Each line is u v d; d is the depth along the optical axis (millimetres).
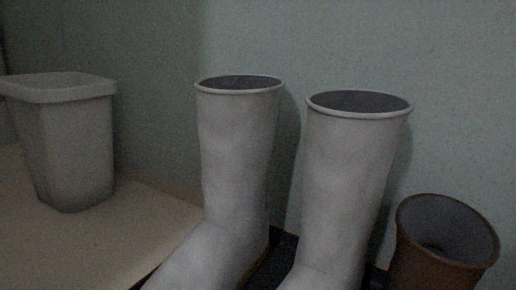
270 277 491
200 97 372
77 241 553
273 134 440
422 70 390
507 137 365
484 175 387
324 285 347
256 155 410
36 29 818
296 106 493
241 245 447
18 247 530
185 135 639
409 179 435
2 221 594
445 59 375
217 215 424
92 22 693
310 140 323
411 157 425
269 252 546
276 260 528
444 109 390
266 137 416
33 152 604
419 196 394
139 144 726
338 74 445
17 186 718
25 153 625
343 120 287
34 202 661
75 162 596
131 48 651
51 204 641
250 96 366
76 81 698
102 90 590
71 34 745
